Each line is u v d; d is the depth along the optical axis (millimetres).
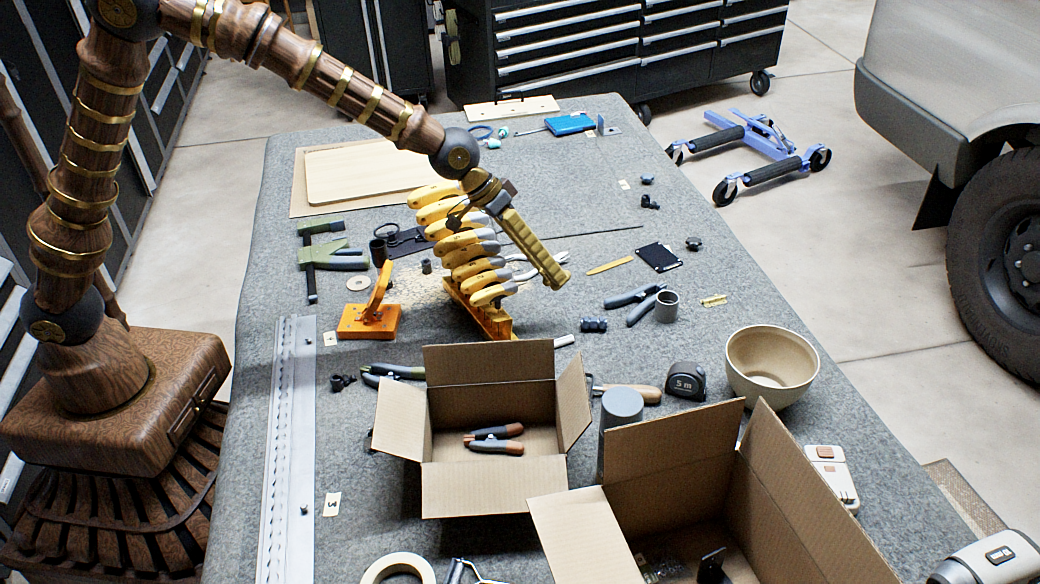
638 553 1078
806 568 911
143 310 2867
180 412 1604
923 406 2341
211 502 1678
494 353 1202
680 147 3503
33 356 2209
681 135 3881
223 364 1763
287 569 1094
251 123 4183
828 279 2872
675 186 1936
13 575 1980
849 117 3980
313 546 1123
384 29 3856
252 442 1294
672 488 1047
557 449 1253
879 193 3358
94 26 1082
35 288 1388
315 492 1205
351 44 3867
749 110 4092
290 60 1130
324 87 1159
